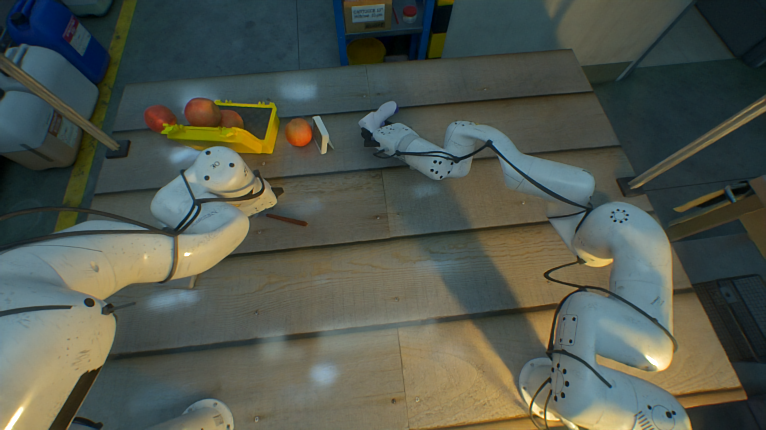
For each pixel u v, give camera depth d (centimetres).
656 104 195.4
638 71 206.7
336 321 76.2
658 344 45.6
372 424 67.7
